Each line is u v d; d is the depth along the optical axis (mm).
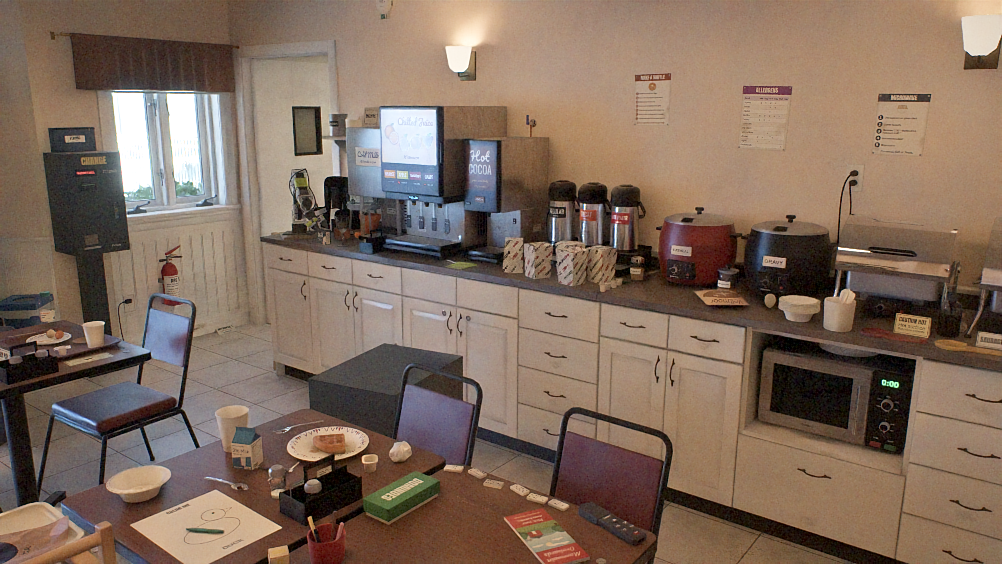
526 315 3554
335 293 4372
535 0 3996
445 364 2977
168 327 3422
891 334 2666
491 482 1942
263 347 5477
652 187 3781
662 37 3614
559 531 1718
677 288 3360
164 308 5502
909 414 2642
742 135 3464
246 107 5665
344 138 4786
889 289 2843
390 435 2697
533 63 4072
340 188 4930
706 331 3022
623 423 2084
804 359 2907
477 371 3804
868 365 2820
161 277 5451
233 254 5894
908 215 3116
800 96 3287
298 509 1756
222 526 1747
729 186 3545
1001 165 2894
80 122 4874
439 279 3850
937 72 2966
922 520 2657
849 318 2702
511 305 3598
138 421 3169
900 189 3116
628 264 3657
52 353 2953
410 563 1610
